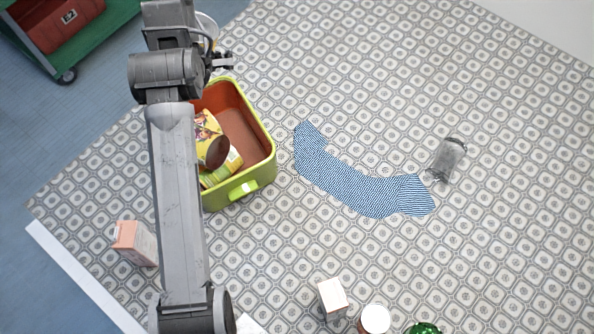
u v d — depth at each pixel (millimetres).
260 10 1286
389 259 985
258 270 986
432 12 1260
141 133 1137
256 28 1260
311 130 1119
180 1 550
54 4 2253
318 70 1195
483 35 1221
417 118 1125
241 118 1134
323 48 1223
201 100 1071
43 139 2121
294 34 1247
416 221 1017
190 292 512
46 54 2119
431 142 1096
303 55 1216
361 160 1084
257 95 1170
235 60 1218
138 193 1070
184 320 513
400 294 954
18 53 2336
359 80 1177
